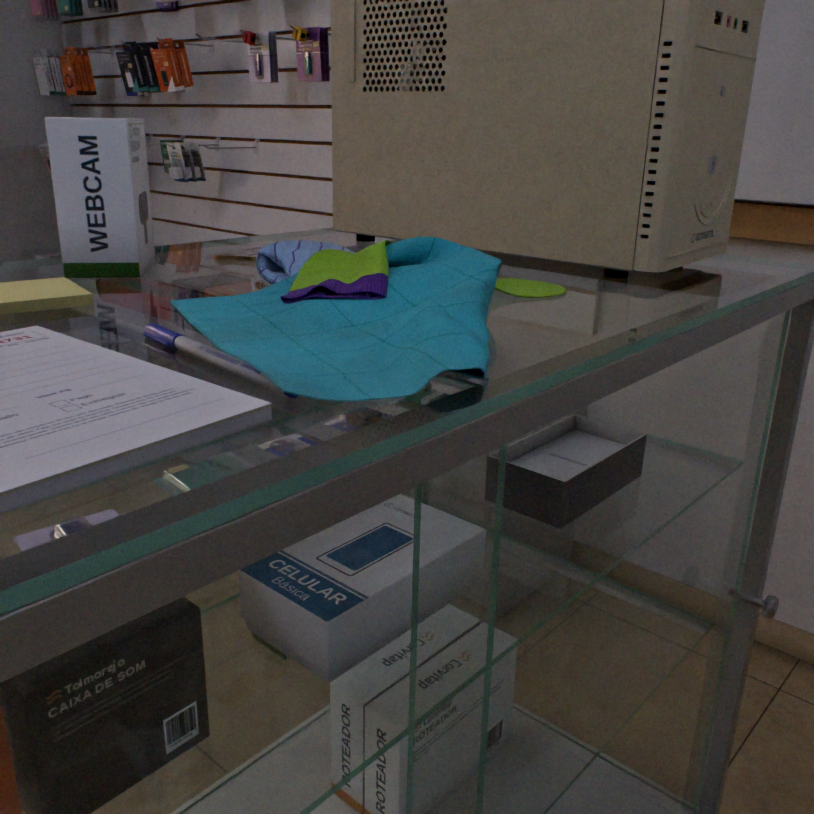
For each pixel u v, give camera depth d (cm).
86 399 35.9
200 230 279.4
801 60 140.8
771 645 175.4
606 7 65.8
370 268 57.2
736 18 69.0
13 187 313.0
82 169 64.0
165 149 271.9
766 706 157.6
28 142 313.2
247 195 257.5
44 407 34.8
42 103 313.7
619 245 70.2
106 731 68.8
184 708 75.2
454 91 77.0
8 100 304.1
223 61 249.7
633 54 65.3
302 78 209.4
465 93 76.3
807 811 133.4
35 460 29.4
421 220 83.5
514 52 72.0
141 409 34.8
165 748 74.5
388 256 59.9
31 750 63.9
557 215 73.3
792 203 147.1
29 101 309.9
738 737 149.4
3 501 27.1
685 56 63.2
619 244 70.1
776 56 143.3
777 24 142.1
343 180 89.1
